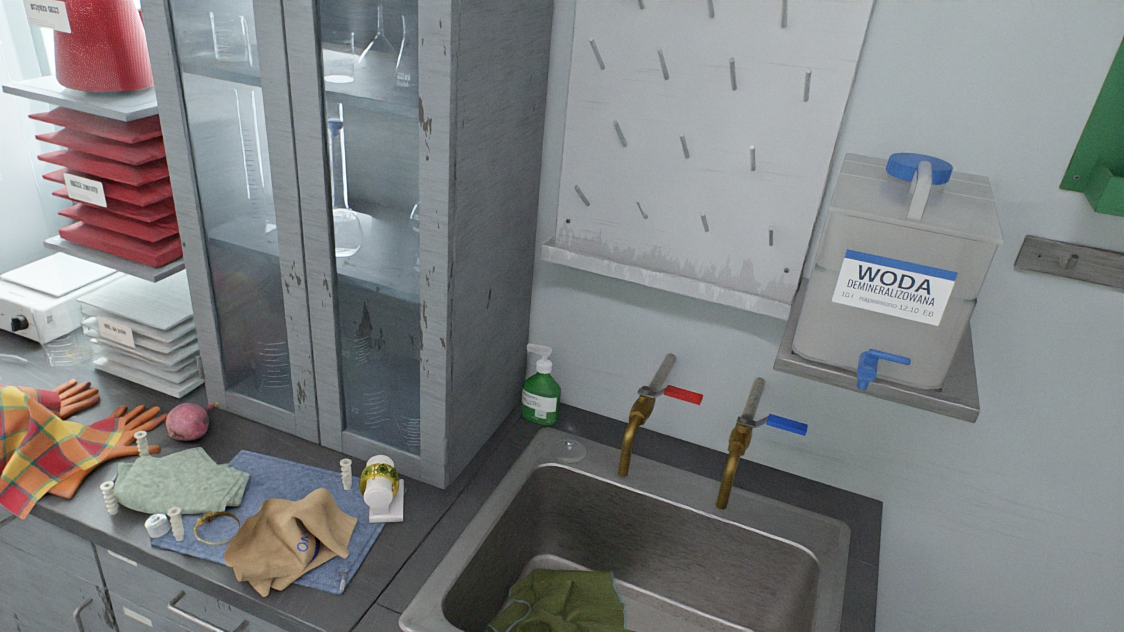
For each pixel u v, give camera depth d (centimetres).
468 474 143.4
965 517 140.7
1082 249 114.0
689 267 139.5
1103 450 126.2
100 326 154.2
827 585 126.0
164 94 124.9
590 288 151.1
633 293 147.9
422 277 120.1
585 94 133.3
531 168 137.3
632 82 129.3
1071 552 135.7
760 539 136.0
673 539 143.5
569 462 147.8
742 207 130.9
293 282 131.6
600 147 136.4
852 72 115.7
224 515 129.7
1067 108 108.4
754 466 151.5
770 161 125.9
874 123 118.7
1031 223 116.2
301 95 114.4
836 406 141.3
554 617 140.1
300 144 118.3
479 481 142.0
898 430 138.6
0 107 173.1
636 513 144.5
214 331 145.3
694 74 124.8
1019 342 124.1
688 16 121.4
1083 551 134.8
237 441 147.0
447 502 136.6
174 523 122.1
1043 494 133.2
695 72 124.6
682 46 123.7
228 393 151.6
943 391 104.3
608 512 147.0
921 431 136.9
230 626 127.2
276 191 124.3
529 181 138.0
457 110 107.5
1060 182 112.5
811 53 116.8
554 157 142.2
